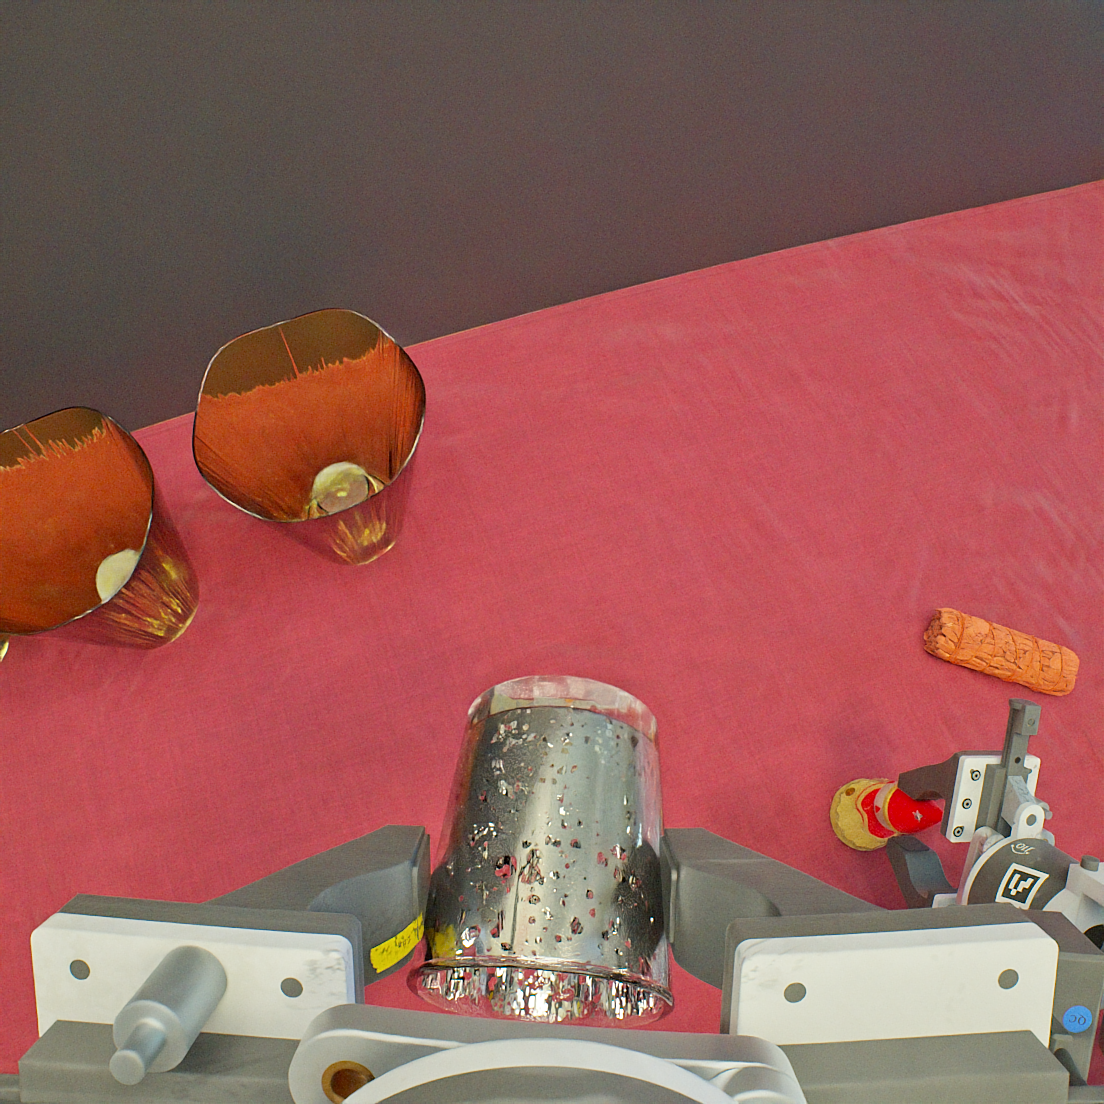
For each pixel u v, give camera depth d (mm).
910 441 614
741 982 95
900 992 95
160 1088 88
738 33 444
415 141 444
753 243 653
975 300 669
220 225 447
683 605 559
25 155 358
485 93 430
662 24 423
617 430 605
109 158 378
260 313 528
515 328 635
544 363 624
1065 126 633
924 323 657
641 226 586
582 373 622
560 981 183
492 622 549
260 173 425
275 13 344
